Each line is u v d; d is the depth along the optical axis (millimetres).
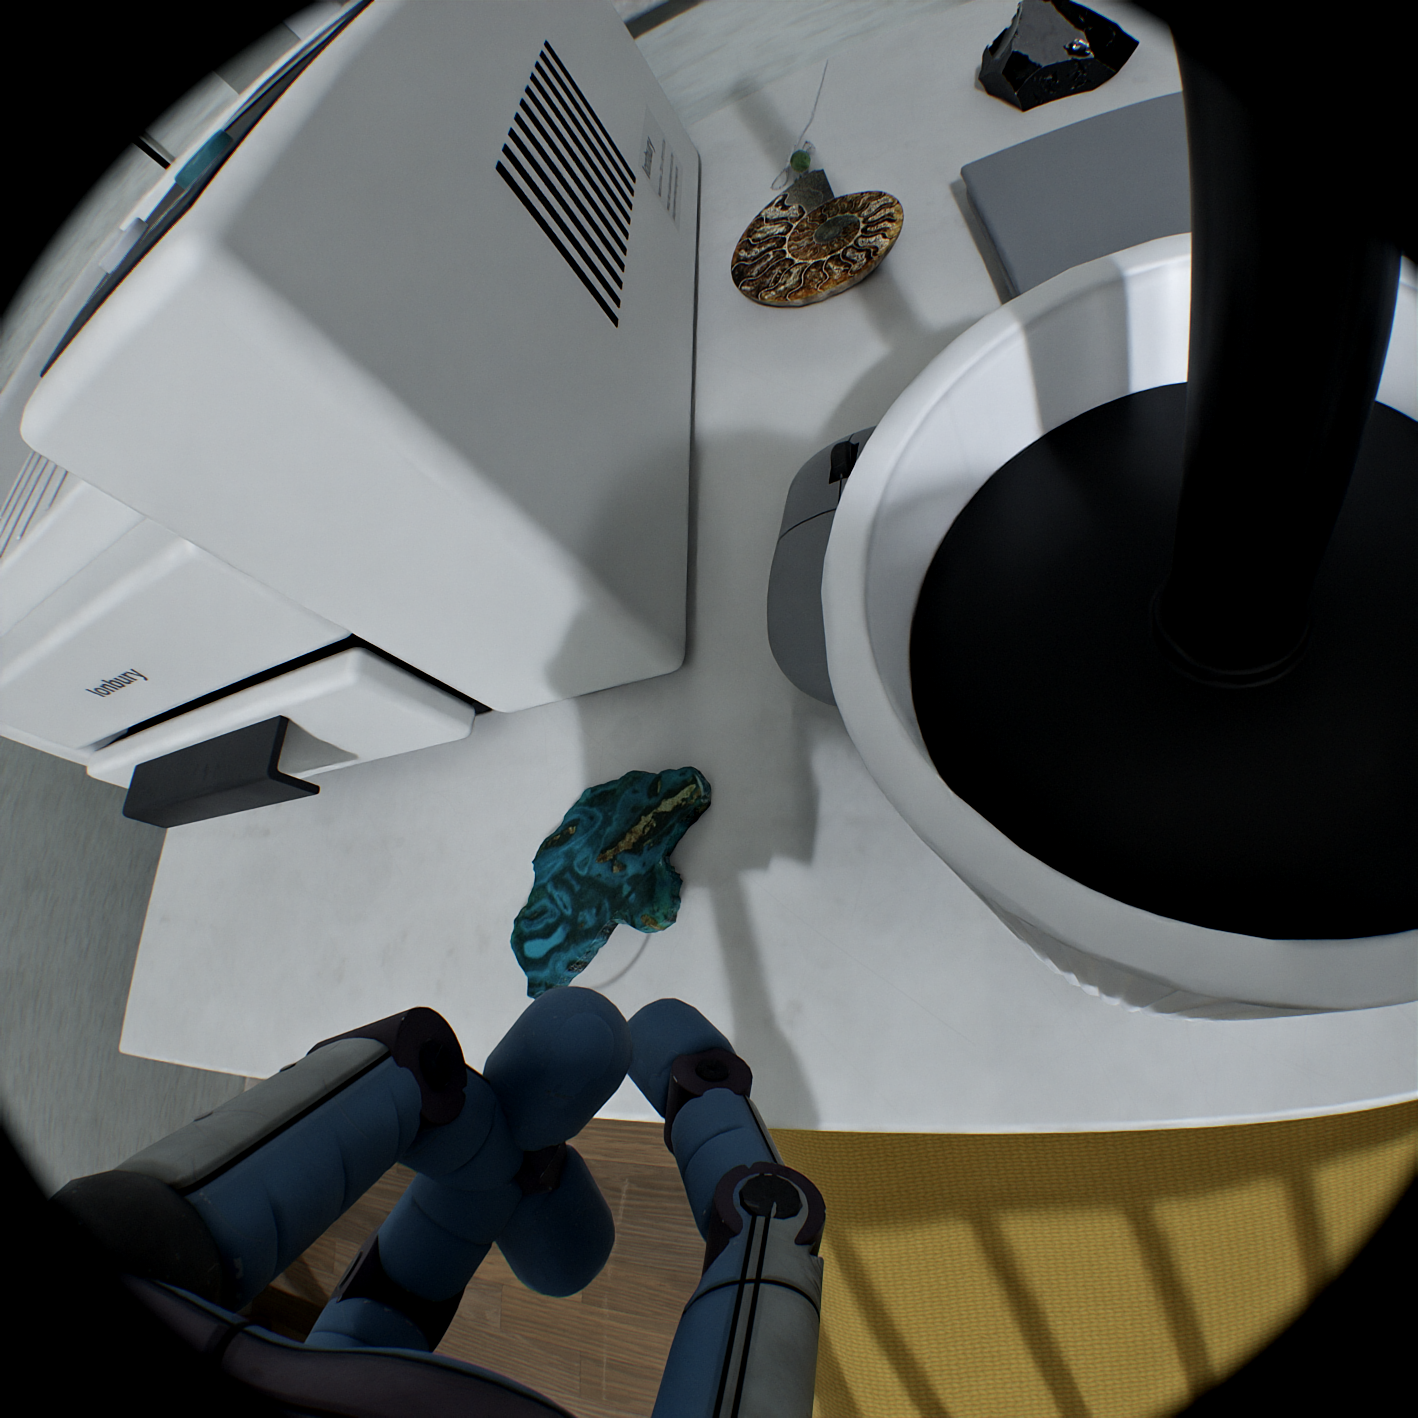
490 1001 264
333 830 345
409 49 177
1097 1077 170
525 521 196
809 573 223
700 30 419
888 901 211
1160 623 98
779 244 335
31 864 1054
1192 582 82
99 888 1151
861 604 97
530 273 218
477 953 275
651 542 259
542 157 237
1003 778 103
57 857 1096
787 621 226
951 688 112
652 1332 862
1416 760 79
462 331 183
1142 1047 168
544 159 238
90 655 250
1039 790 100
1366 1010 148
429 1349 101
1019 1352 331
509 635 242
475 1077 111
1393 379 91
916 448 106
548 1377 894
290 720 276
